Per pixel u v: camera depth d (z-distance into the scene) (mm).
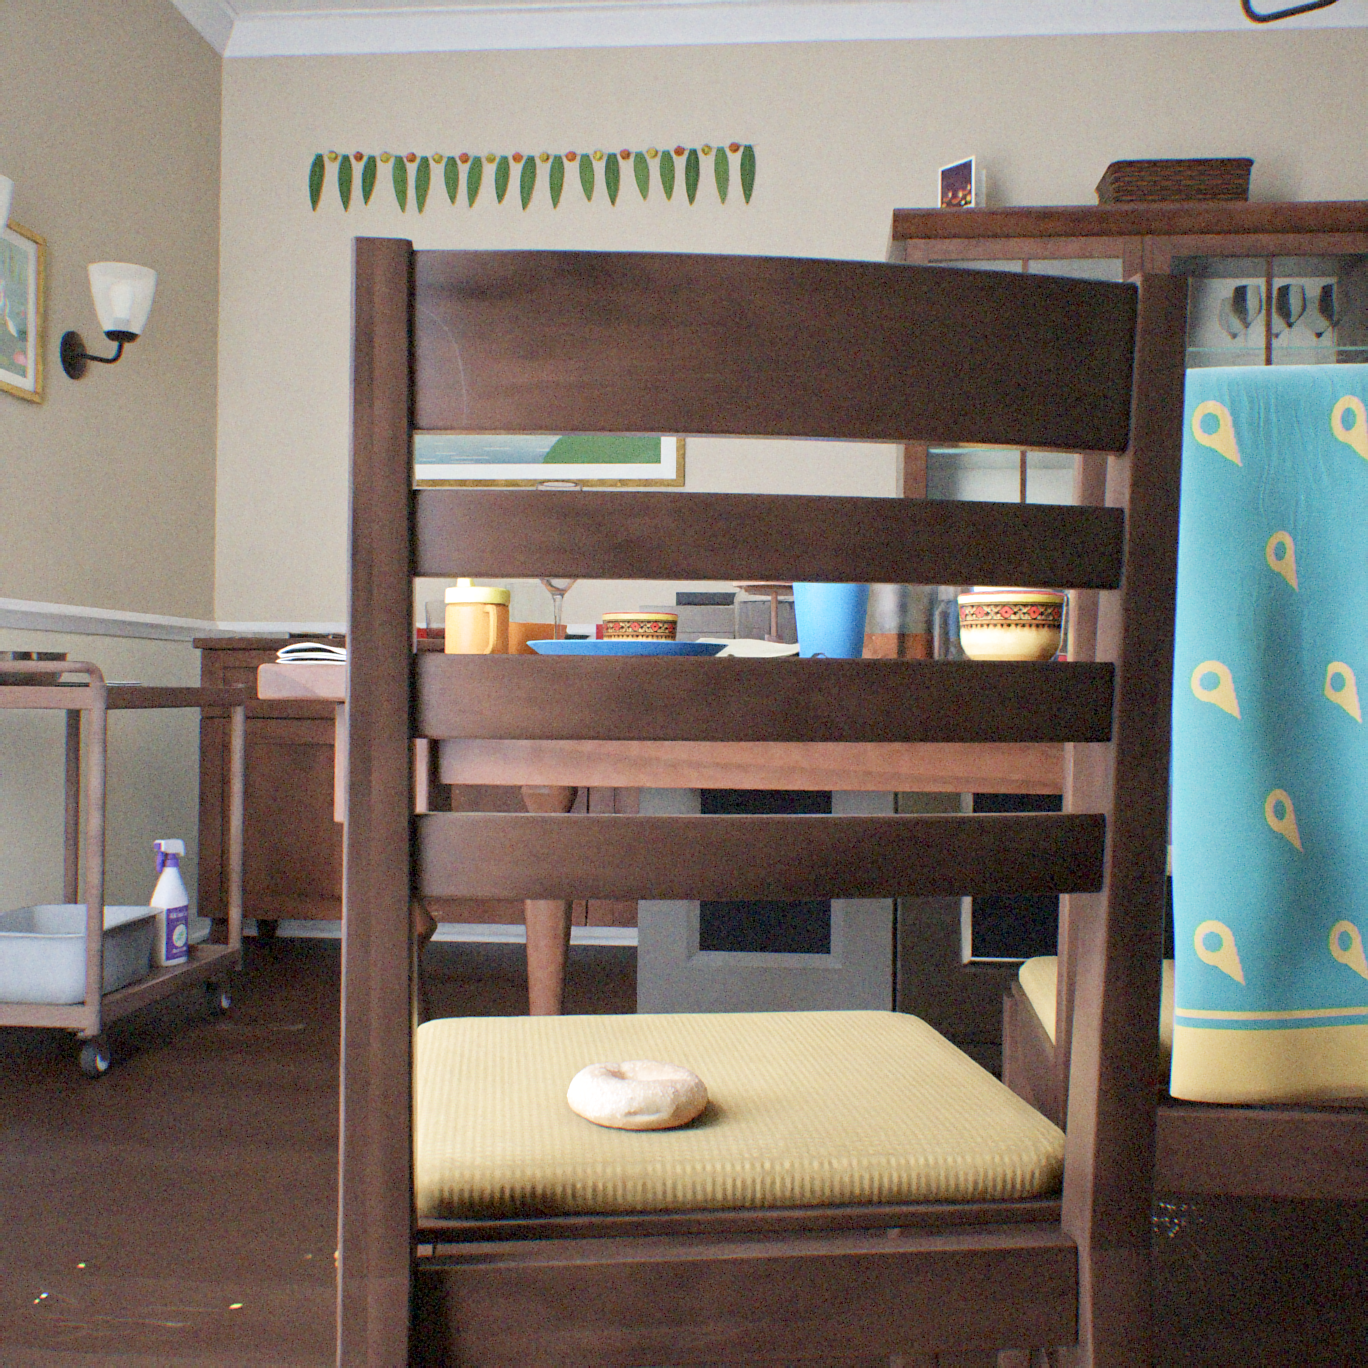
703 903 2642
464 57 4264
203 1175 2186
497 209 4251
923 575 771
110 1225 1982
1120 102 4104
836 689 769
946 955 2594
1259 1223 2033
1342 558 1014
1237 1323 1710
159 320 3927
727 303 744
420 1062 1061
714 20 4161
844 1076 1020
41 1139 2349
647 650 1302
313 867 3804
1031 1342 834
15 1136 2363
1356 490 1010
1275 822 997
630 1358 805
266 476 4299
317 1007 3325
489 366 743
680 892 770
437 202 4266
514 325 741
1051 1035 1239
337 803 1306
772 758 1291
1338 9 4027
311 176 4278
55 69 3377
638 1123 888
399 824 761
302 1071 2776
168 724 4006
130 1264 1850
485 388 744
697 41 4198
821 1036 1137
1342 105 4053
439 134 4268
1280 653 1012
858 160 4164
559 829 764
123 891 3752
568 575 754
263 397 4303
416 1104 798
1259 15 1849
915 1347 825
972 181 3838
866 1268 822
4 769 3191
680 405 746
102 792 2664
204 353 4219
